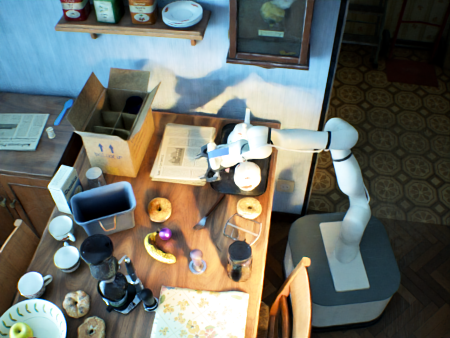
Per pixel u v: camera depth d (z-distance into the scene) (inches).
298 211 100.08
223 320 57.80
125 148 68.22
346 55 139.56
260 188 71.32
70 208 68.15
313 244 85.66
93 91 71.78
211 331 57.44
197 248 65.14
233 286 61.46
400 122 121.54
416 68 135.14
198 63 74.61
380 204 105.30
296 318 59.11
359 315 83.08
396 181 109.33
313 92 75.34
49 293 61.04
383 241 85.69
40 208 80.51
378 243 85.46
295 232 87.35
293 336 58.39
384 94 128.45
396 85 130.81
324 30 66.43
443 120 121.89
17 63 80.34
